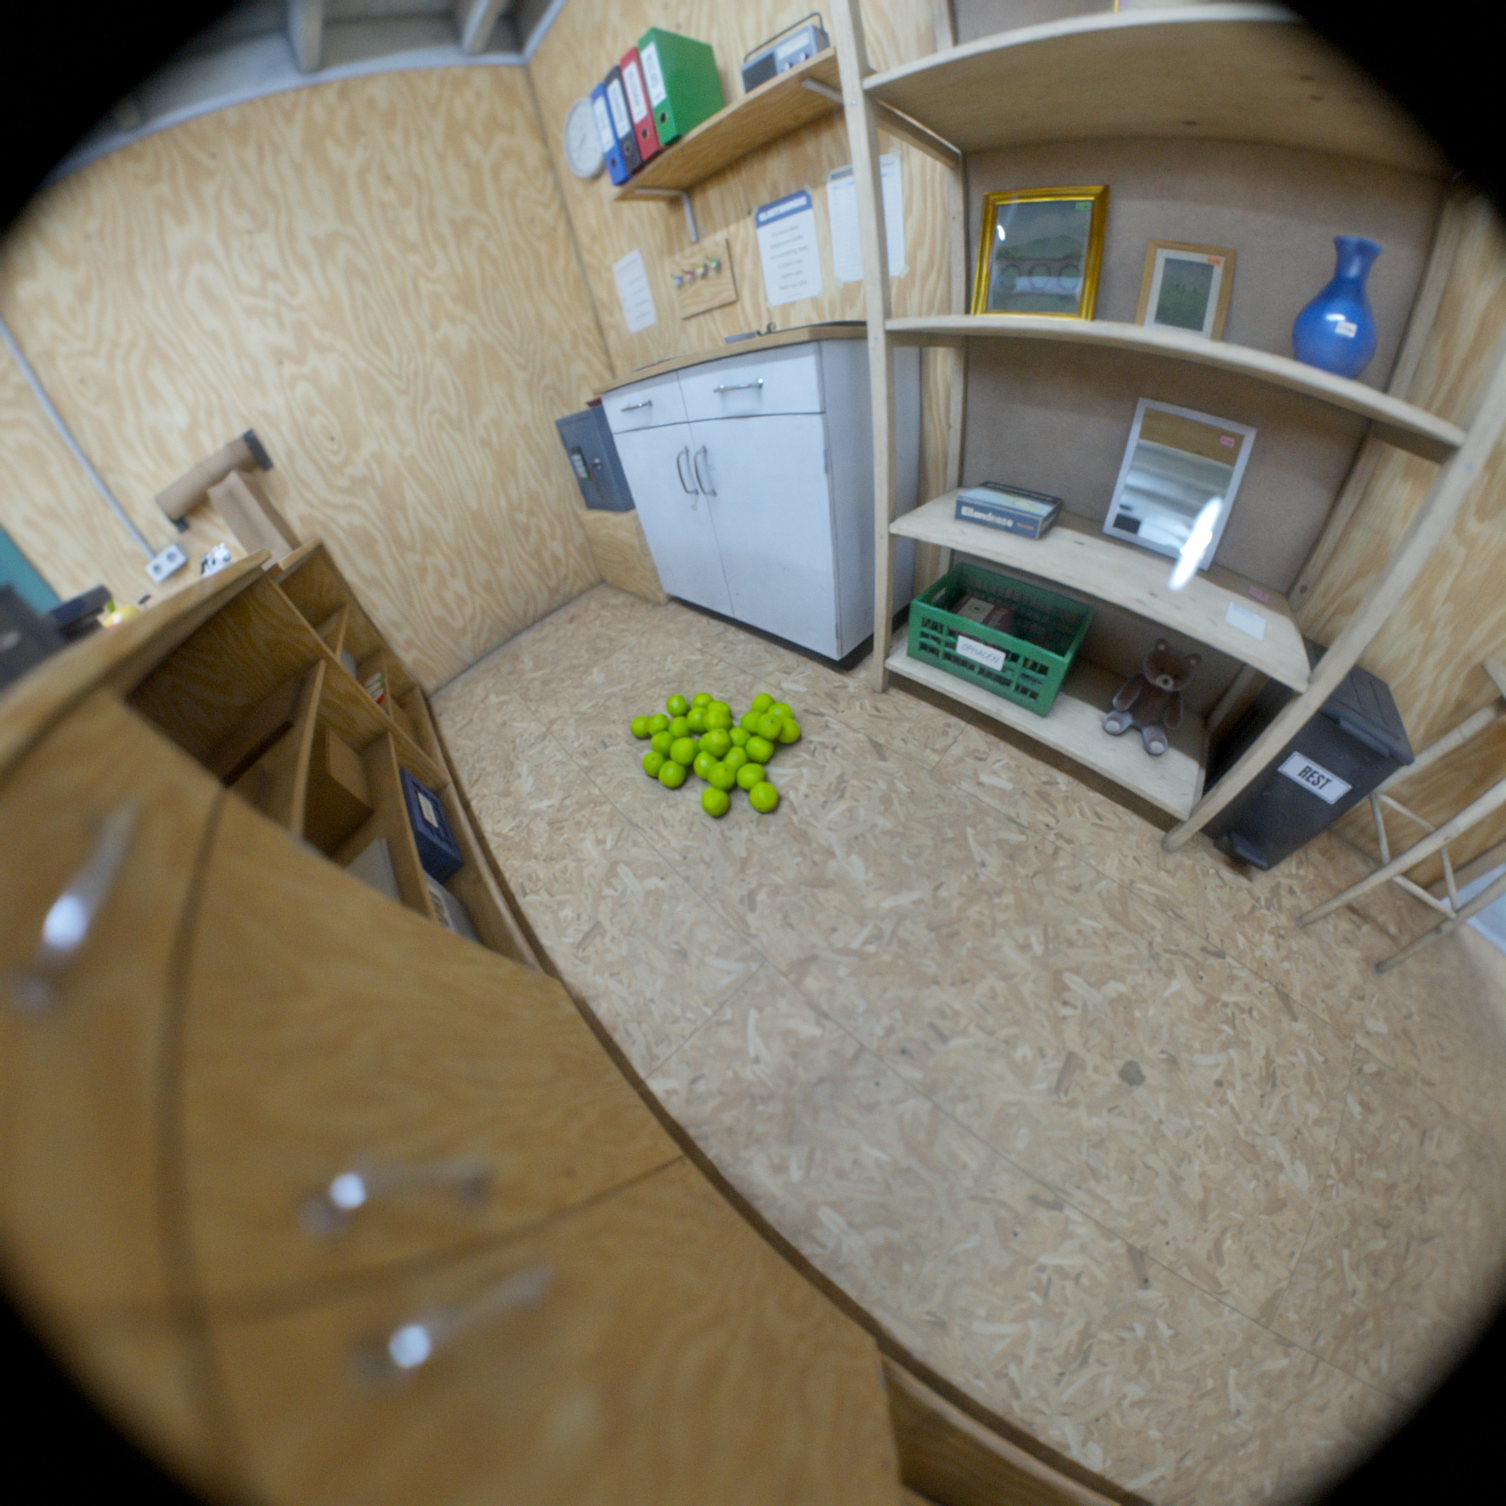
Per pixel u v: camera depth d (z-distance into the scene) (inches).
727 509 42.39
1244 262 8.57
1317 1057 14.51
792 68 10.04
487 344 43.10
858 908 32.11
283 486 34.16
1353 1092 11.51
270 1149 3.99
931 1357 11.62
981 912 29.89
